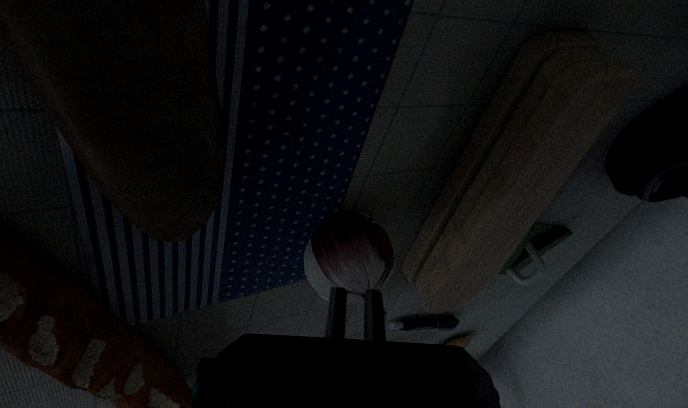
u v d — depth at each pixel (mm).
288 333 399
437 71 244
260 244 286
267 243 288
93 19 122
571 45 254
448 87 258
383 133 261
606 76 238
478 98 277
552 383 757
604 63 245
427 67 239
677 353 595
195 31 140
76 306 224
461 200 326
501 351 840
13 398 288
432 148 294
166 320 301
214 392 174
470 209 312
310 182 263
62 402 316
